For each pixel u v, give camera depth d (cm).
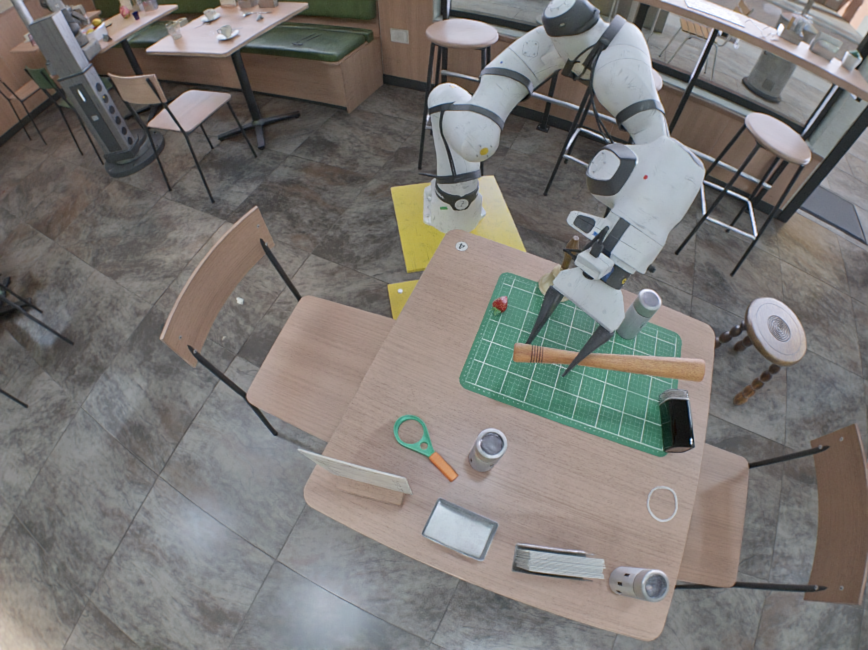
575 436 73.3
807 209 220.2
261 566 122.0
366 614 115.9
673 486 67.9
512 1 379.8
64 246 195.2
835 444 71.1
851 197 235.4
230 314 172.2
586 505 66.9
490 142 82.1
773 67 276.8
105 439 140.7
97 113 188.0
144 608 109.9
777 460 88.0
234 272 97.6
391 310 174.1
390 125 242.1
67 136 260.4
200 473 137.1
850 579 53.0
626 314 79.5
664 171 44.6
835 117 148.7
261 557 123.6
